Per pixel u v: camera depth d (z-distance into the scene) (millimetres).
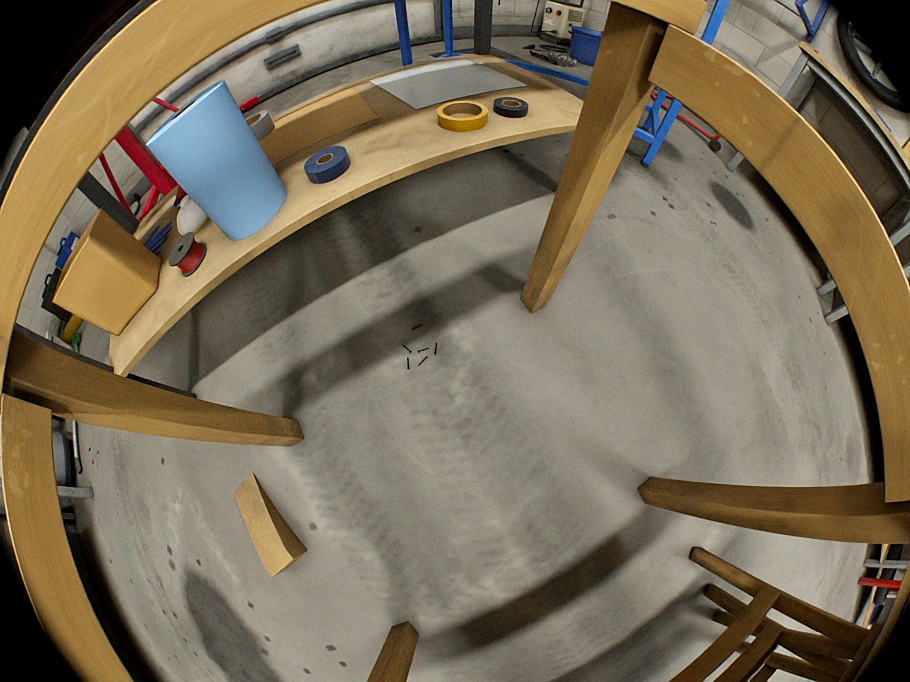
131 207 819
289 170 394
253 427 377
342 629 405
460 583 453
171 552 405
